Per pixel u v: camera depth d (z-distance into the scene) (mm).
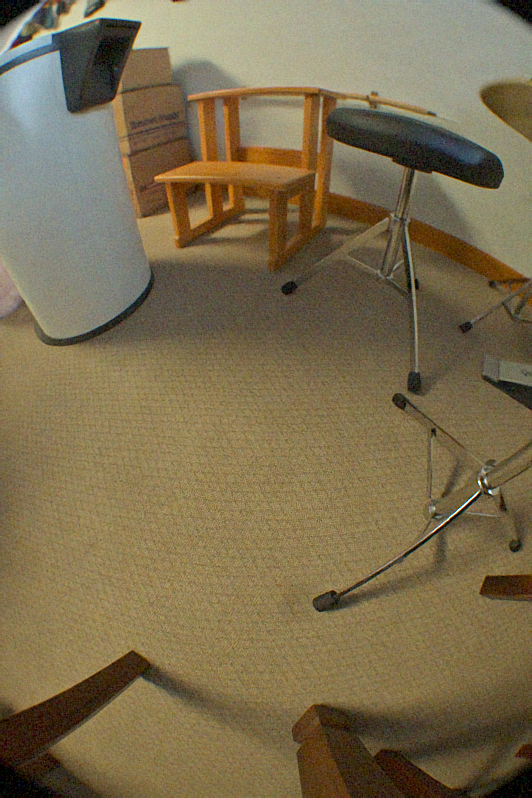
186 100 761
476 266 769
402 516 381
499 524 354
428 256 803
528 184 442
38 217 327
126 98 543
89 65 151
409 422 468
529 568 297
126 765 115
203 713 214
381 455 437
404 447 443
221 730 197
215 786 113
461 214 681
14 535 335
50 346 582
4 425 457
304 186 610
